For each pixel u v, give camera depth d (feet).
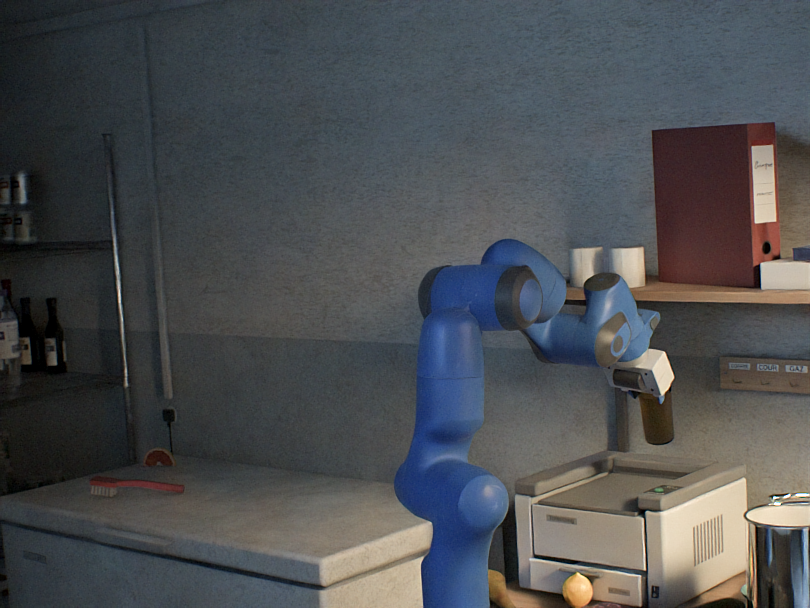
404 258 12.385
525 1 11.283
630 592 9.472
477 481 7.615
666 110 10.592
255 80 13.303
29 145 15.668
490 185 11.709
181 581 11.067
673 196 9.972
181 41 13.896
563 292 8.486
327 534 10.699
